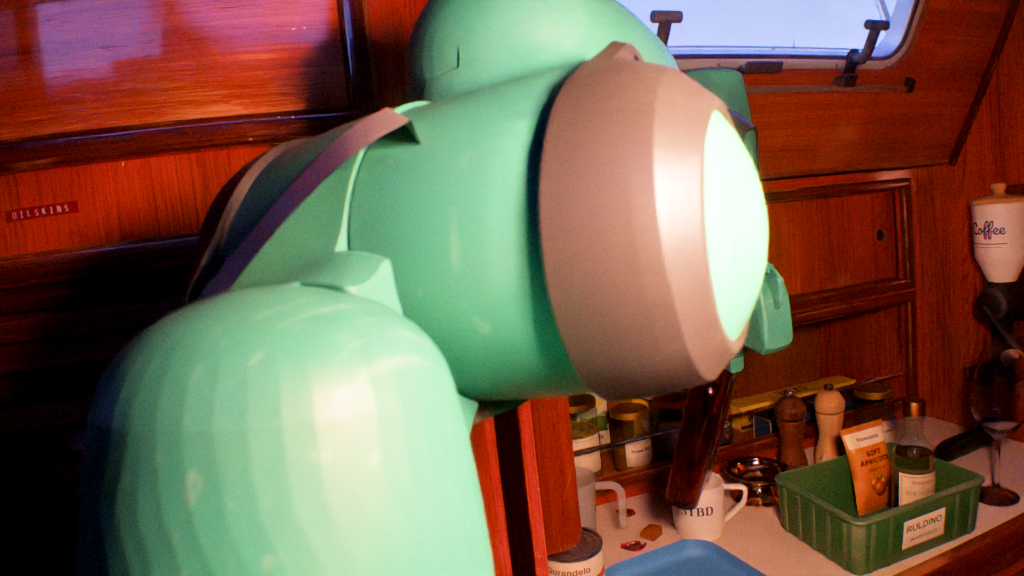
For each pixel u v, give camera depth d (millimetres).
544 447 617
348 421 124
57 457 432
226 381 119
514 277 161
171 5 428
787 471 881
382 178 182
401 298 178
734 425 1270
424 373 144
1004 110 977
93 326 429
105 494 118
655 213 145
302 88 460
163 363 122
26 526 425
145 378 121
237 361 121
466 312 171
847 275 1184
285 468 116
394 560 123
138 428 117
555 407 617
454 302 171
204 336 126
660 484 1061
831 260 1170
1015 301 942
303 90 461
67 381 428
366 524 121
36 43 403
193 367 120
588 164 151
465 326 173
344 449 122
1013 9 920
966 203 1078
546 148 156
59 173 426
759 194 172
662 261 146
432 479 135
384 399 131
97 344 434
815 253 1157
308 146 218
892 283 1170
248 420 116
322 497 118
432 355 153
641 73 168
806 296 1115
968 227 1082
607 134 152
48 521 430
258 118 447
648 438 1063
